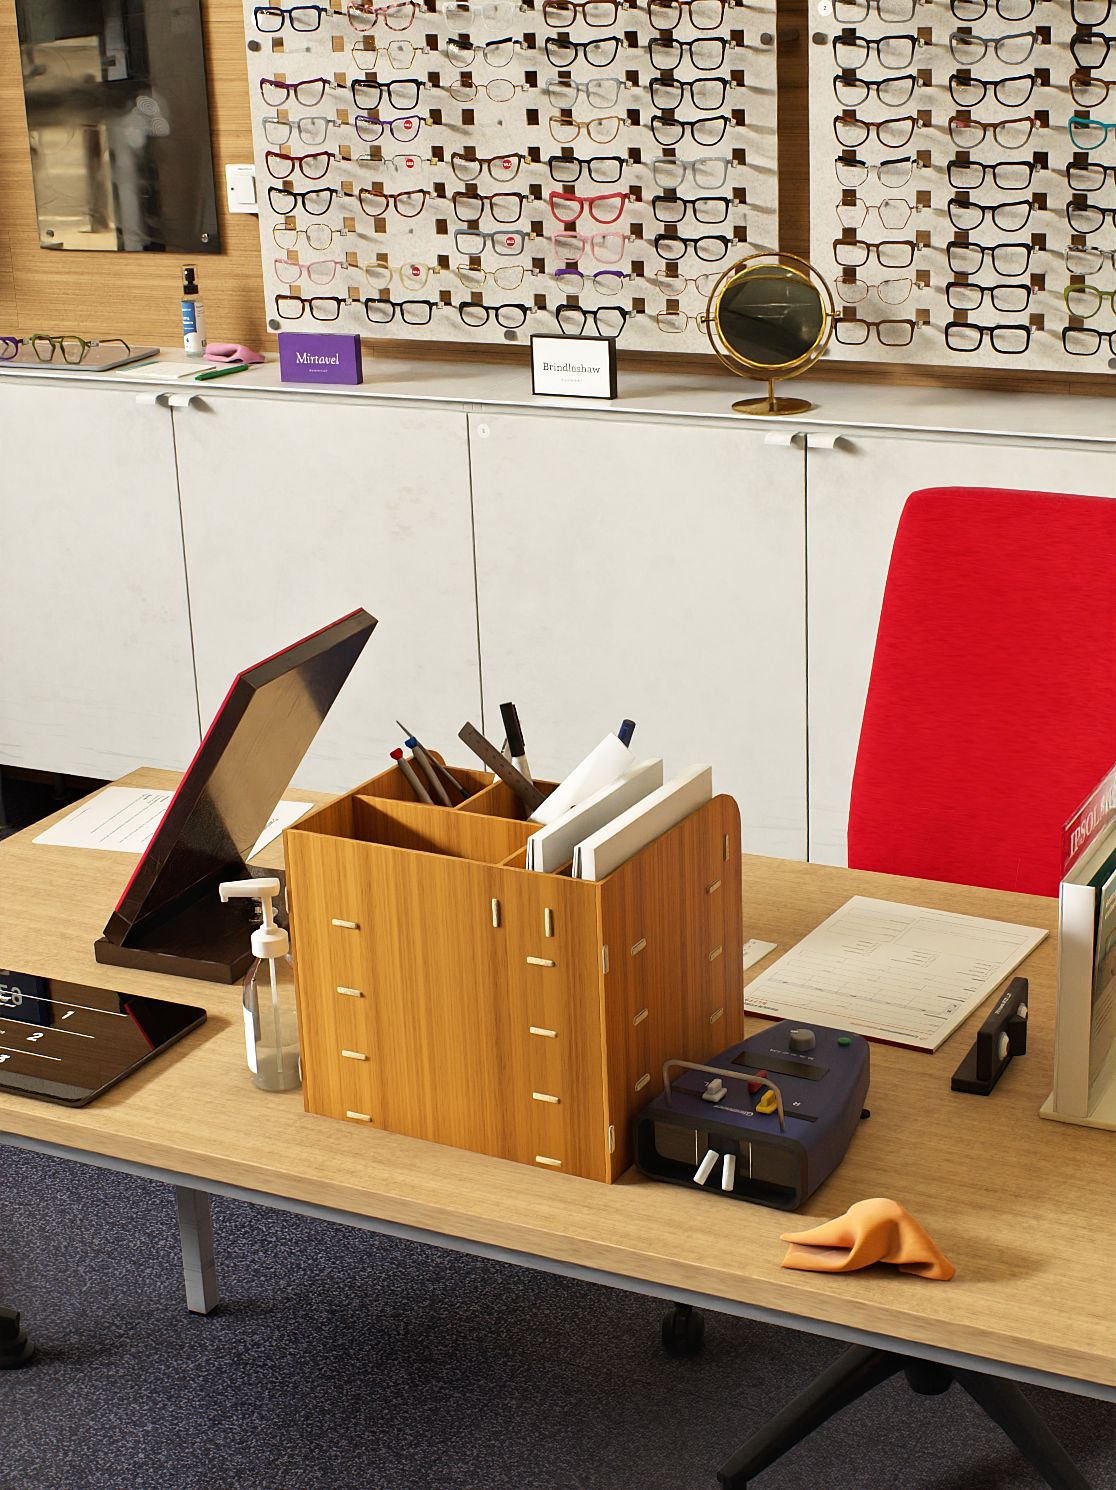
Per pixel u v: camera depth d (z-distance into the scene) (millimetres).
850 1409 2939
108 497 4489
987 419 3766
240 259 4558
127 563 4516
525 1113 2020
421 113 4160
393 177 4223
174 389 4372
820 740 3981
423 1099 2070
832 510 3847
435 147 4303
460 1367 3057
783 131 4006
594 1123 1988
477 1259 3300
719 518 3940
